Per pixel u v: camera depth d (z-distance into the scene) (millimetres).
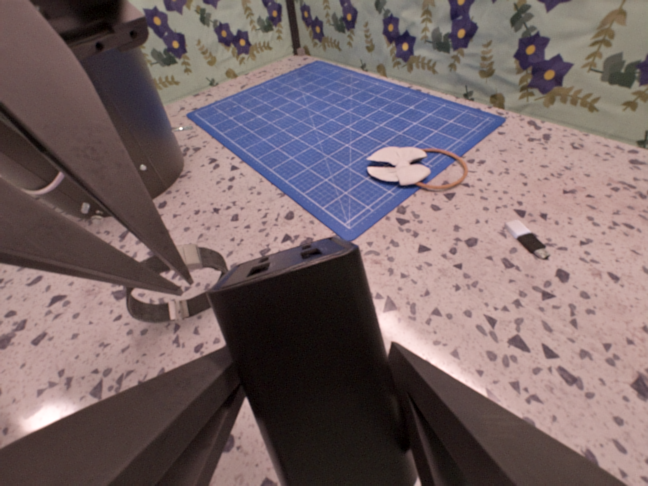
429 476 65
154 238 70
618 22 375
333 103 618
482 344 266
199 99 705
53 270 73
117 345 299
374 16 619
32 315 333
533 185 400
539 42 445
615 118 433
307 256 85
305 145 516
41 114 58
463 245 343
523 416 228
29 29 58
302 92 670
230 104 662
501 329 274
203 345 290
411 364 78
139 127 383
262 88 708
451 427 56
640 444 210
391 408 70
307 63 805
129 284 75
